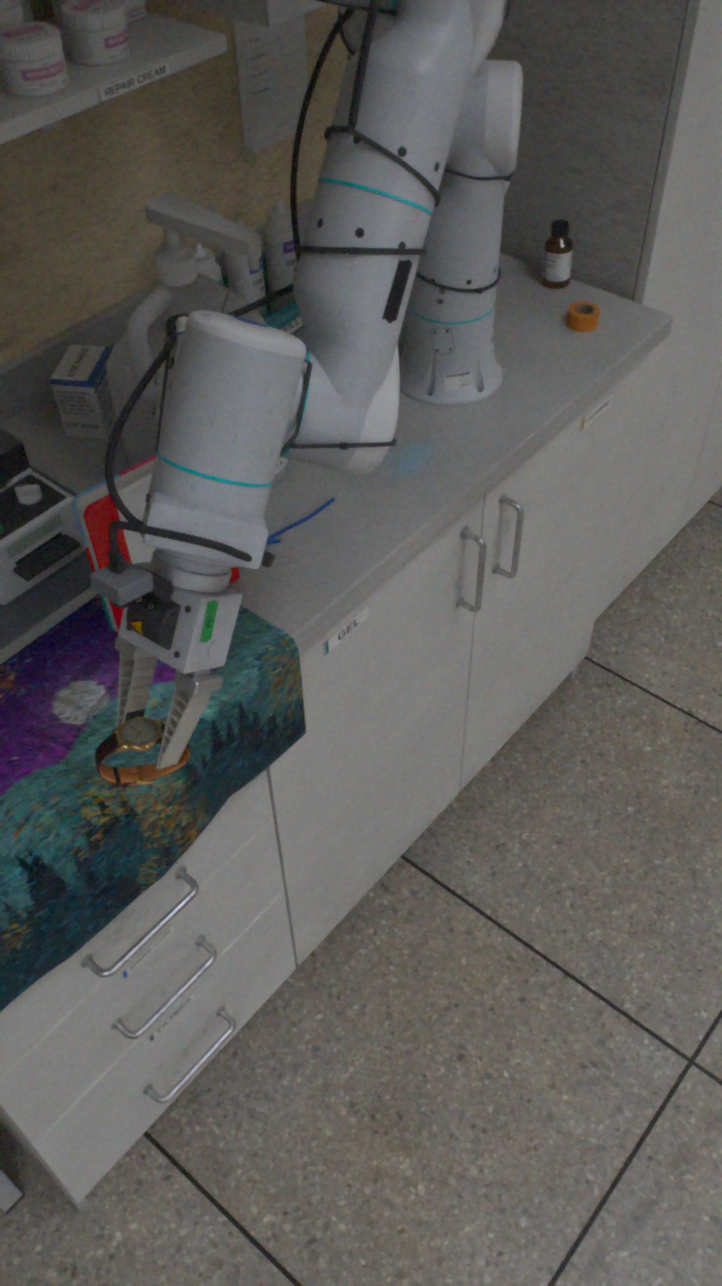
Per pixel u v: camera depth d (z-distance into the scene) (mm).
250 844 1431
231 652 1193
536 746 2212
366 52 851
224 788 1241
